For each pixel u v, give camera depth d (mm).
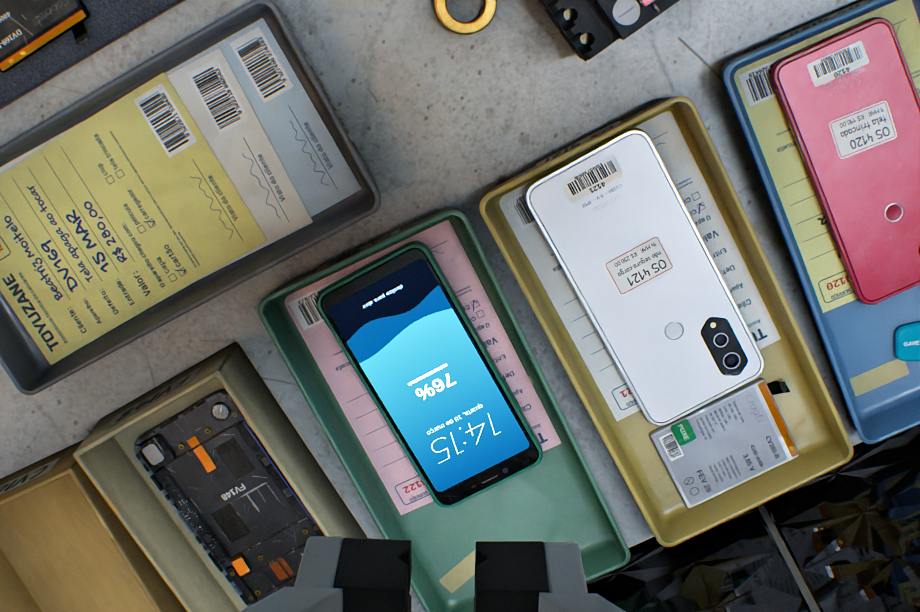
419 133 632
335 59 618
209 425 675
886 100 619
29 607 704
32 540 701
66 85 618
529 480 695
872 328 670
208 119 622
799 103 619
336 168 632
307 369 660
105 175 629
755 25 618
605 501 672
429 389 664
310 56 617
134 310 654
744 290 660
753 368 666
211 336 666
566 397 683
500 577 156
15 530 699
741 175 643
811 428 688
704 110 632
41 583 711
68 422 680
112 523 652
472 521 702
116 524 656
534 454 678
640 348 660
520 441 675
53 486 690
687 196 642
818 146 626
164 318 631
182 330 664
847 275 657
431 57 619
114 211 636
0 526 698
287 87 618
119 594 714
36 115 623
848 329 669
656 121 629
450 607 718
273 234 643
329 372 670
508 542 165
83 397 675
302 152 629
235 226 640
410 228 619
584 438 691
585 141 616
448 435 673
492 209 636
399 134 632
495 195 614
